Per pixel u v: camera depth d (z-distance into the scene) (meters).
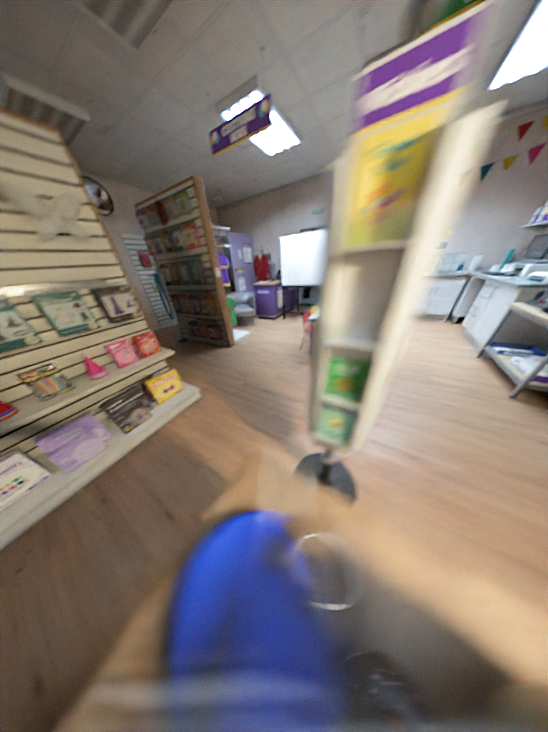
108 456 1.356
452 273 3.082
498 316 2.129
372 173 0.338
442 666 0.200
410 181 0.319
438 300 3.375
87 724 0.188
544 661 0.198
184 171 3.222
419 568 0.263
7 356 1.151
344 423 0.679
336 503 0.340
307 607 0.055
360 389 0.584
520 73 1.830
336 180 0.374
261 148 2.647
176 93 1.799
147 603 0.254
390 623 0.225
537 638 0.210
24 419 1.043
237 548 0.274
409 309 0.419
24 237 1.102
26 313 1.170
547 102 2.299
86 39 1.334
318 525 0.314
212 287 2.735
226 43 1.433
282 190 4.226
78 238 1.212
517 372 1.704
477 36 0.236
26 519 1.052
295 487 0.369
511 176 2.674
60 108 1.758
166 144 2.502
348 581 0.065
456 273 3.057
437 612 0.230
